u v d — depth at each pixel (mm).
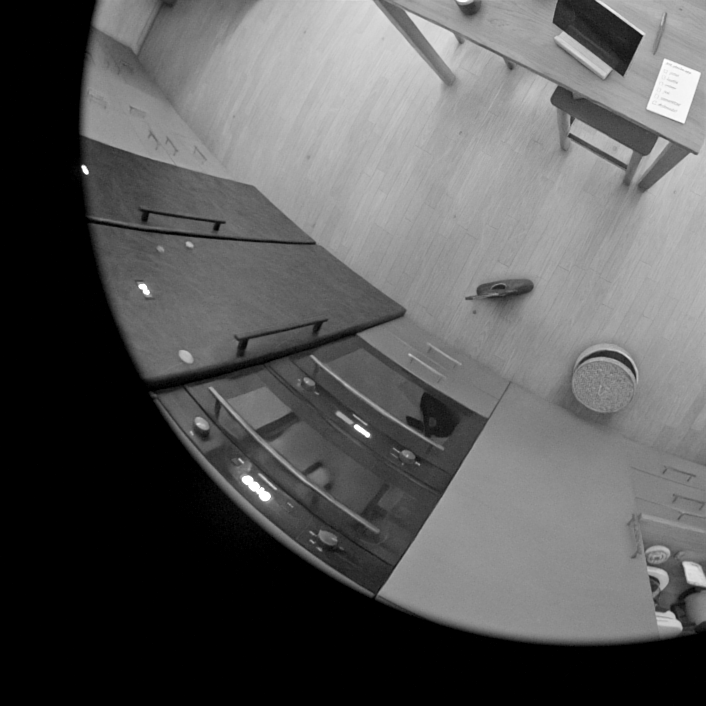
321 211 2196
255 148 2277
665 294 2099
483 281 2122
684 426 1941
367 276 2123
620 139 1488
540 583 620
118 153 1047
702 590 942
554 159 2247
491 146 2264
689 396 1979
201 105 2349
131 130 1388
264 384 817
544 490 1085
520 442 1354
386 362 1423
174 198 1230
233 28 2468
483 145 2265
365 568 441
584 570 722
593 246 2155
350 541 496
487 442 1245
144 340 529
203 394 592
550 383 2008
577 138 1970
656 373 2012
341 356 1253
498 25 1266
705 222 2171
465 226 2180
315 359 1054
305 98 2338
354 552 470
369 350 1430
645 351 2039
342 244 2159
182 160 1698
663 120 1201
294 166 2251
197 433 469
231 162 2259
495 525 803
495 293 1808
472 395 1560
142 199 998
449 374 1642
